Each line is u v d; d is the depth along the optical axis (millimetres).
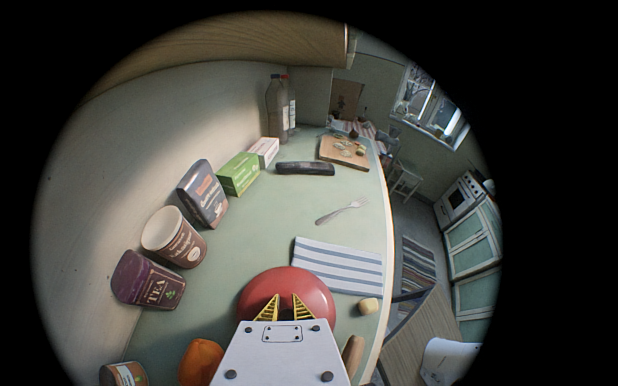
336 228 288
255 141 461
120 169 137
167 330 221
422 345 244
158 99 126
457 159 587
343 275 239
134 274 151
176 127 191
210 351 158
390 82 519
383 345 294
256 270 265
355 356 143
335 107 848
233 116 305
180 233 206
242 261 276
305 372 55
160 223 203
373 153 443
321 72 335
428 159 883
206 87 185
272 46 112
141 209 203
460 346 122
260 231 304
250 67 232
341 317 208
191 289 258
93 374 102
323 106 489
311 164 371
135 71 55
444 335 227
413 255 1031
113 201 146
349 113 841
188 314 235
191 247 240
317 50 121
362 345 150
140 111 115
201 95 189
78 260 107
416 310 316
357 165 371
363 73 587
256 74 268
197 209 249
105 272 157
